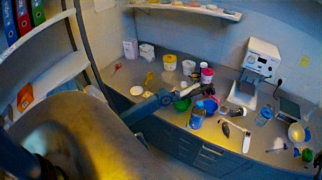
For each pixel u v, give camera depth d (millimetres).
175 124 756
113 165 84
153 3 843
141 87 951
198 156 938
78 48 816
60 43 649
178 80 1056
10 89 297
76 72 599
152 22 1170
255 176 741
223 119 788
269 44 708
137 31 1334
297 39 631
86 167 73
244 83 909
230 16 610
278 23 657
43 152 73
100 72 1097
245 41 865
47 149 78
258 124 757
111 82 1001
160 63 1230
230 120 786
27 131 65
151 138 1238
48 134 82
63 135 87
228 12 625
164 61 1094
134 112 663
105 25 969
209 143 693
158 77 1073
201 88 749
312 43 569
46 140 79
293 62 733
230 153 686
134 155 110
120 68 1152
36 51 474
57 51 647
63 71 583
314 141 589
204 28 970
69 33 669
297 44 649
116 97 1062
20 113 298
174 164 1332
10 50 171
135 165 97
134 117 672
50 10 458
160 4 789
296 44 654
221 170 926
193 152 930
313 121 730
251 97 914
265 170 630
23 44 350
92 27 860
